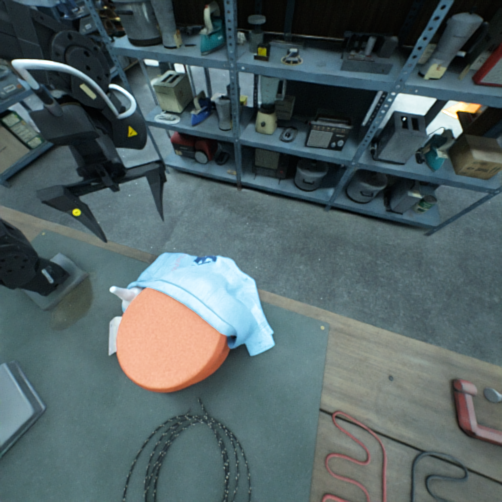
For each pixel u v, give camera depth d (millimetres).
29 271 310
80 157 259
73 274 387
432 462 268
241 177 1613
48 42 208
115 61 1126
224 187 1765
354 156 1152
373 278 1330
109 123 289
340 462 268
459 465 275
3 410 281
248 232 1522
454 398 302
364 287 1299
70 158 1979
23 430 281
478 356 1099
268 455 269
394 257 1408
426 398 302
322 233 1513
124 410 294
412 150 1073
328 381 313
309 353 330
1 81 1591
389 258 1404
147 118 1431
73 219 1594
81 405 298
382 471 264
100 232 276
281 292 1285
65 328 352
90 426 285
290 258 1408
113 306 371
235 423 286
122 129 304
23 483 258
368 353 332
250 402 298
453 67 907
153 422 287
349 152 1224
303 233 1514
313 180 1454
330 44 1064
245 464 265
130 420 289
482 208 1629
